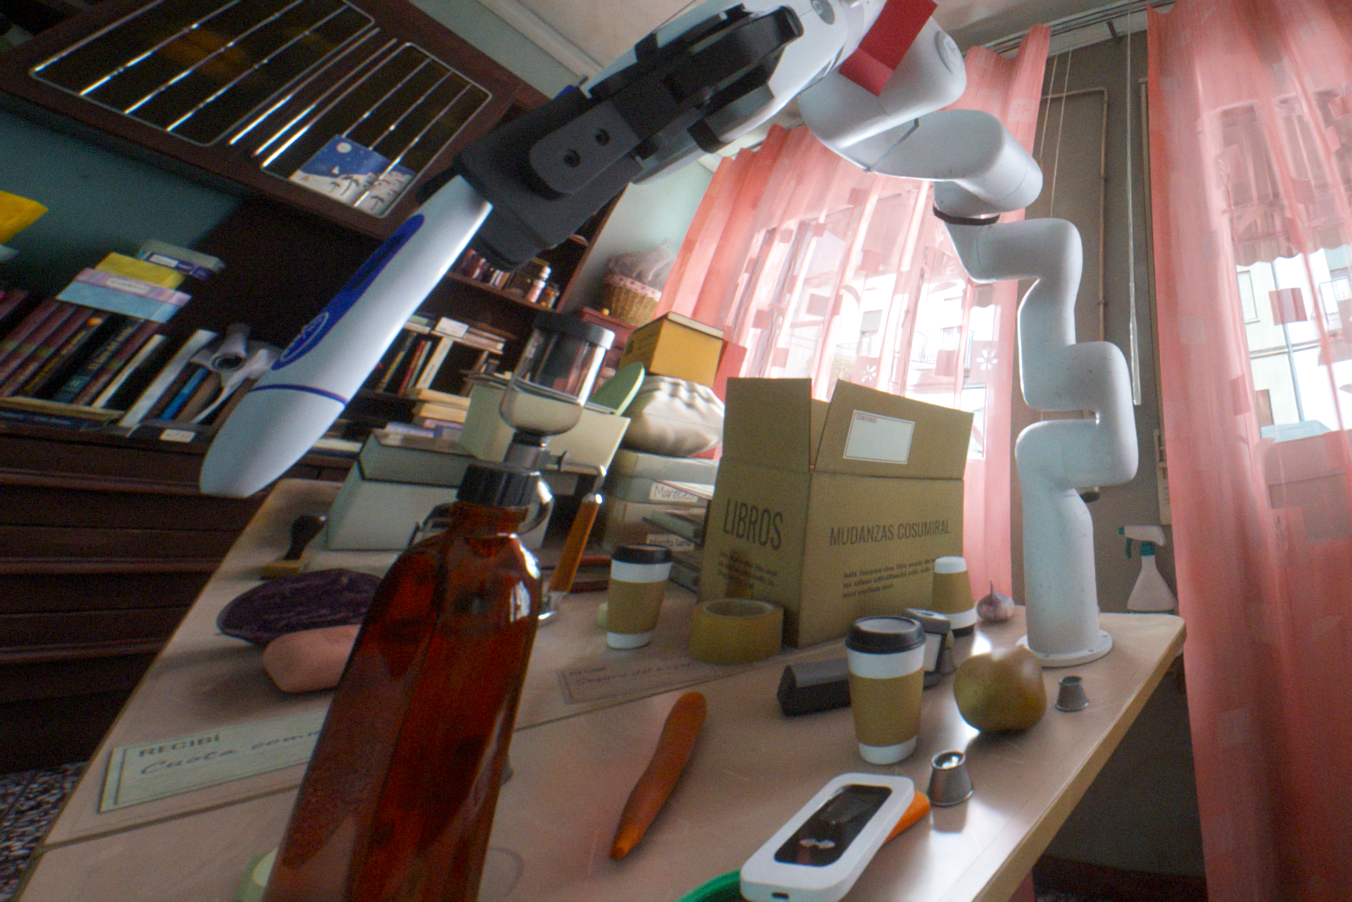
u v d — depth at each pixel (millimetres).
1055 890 388
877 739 171
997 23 1668
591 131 67
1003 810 146
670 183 1651
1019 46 1652
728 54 98
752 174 1517
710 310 1217
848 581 393
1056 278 602
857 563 418
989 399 857
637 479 446
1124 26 1723
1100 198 1291
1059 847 447
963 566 481
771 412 446
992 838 123
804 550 356
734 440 438
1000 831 129
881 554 461
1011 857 114
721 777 108
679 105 91
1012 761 194
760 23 116
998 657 265
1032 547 452
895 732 180
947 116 428
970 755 194
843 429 471
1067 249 599
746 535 366
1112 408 532
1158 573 723
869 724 175
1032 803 155
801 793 119
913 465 581
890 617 253
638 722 116
